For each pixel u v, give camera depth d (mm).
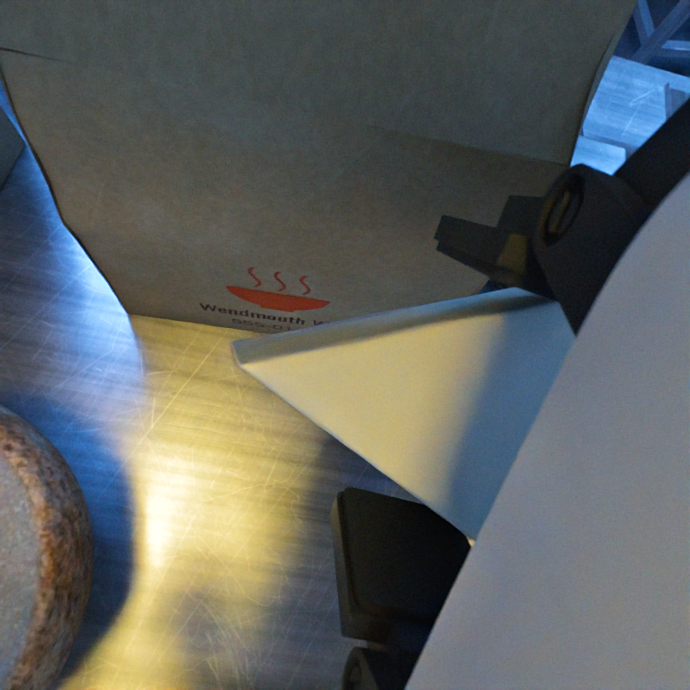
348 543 110
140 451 341
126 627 315
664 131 60
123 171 210
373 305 303
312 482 356
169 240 246
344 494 124
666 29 1773
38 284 355
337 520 119
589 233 59
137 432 344
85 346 351
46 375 342
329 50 172
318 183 207
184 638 319
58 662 239
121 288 321
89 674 306
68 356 347
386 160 196
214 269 272
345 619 94
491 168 198
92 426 340
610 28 171
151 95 179
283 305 313
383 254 246
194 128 188
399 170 200
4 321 346
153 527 331
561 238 68
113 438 340
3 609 219
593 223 59
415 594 99
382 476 365
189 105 181
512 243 74
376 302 298
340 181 205
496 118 186
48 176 218
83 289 360
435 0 165
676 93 694
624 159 474
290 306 313
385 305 302
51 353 346
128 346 356
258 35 168
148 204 226
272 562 339
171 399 352
